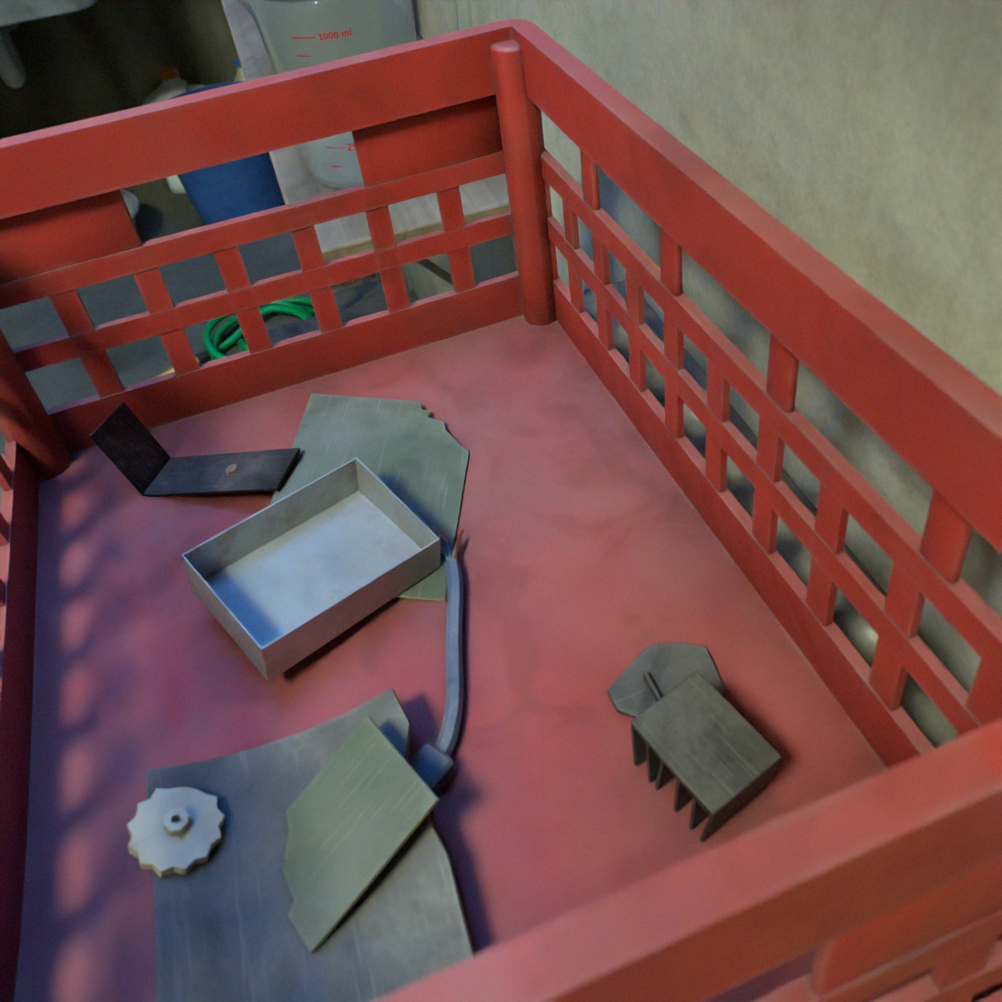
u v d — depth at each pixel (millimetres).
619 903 153
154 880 312
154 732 378
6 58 2073
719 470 396
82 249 455
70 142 422
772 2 360
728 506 398
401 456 474
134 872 336
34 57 2281
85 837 348
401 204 742
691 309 377
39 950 321
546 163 488
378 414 497
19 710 379
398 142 479
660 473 454
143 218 2356
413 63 455
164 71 2288
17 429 478
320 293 512
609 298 459
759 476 360
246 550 420
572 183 467
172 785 336
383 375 536
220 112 437
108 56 2329
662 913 151
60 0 1749
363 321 531
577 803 337
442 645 393
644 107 503
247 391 530
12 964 315
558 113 435
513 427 491
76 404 501
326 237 715
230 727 376
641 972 150
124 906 328
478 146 496
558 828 331
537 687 374
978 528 238
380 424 491
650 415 454
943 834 163
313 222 487
